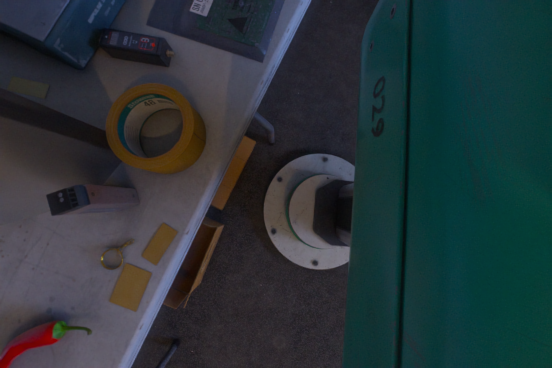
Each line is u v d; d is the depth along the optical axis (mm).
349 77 1117
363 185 82
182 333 969
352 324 80
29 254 287
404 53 61
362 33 1144
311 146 1074
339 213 860
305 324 993
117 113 261
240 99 318
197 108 315
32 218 291
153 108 299
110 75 315
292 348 981
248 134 1068
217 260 1005
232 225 1023
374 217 71
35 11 256
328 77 1113
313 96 1099
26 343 257
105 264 289
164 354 958
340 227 829
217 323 979
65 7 260
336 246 894
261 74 323
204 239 1008
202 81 319
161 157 258
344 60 1125
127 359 284
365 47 97
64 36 267
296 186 951
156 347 959
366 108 86
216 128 313
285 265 1015
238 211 1030
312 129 1083
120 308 285
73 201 213
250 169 1052
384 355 57
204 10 314
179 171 302
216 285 994
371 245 71
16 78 308
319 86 1106
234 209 1031
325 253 981
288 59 1114
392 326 55
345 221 778
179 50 322
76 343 279
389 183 63
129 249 292
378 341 60
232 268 1004
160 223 297
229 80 321
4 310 279
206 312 981
